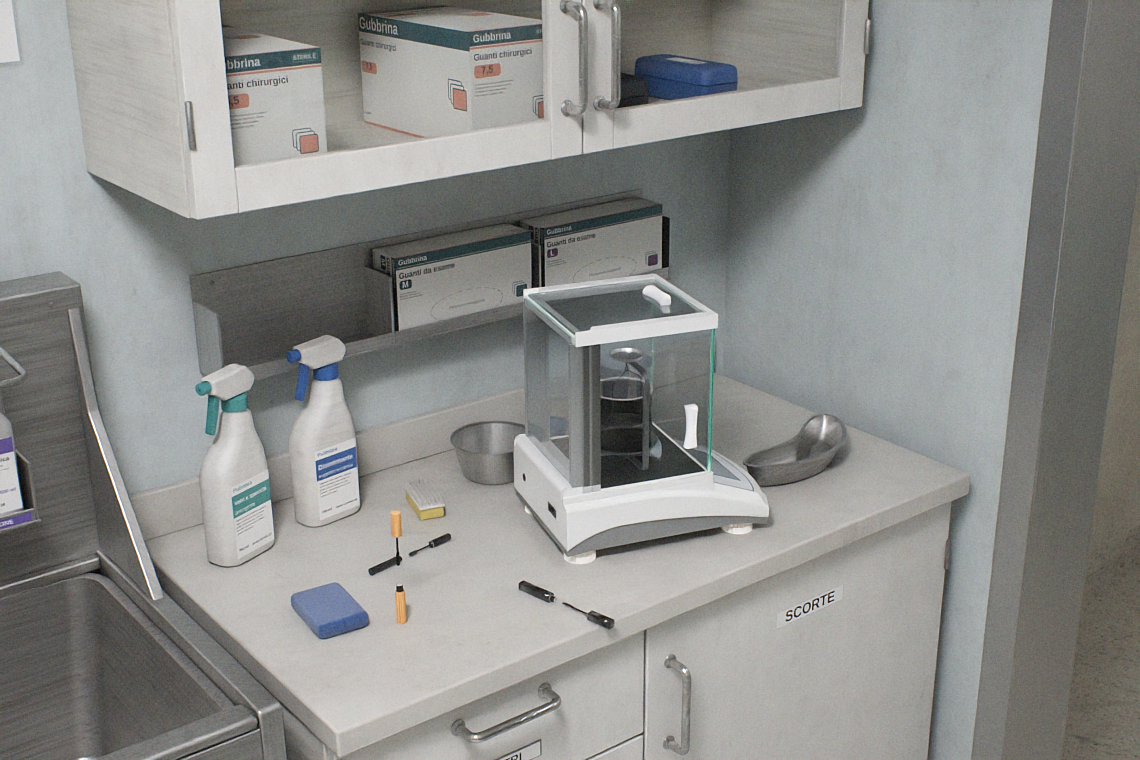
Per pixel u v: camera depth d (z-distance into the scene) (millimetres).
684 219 2494
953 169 2144
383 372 2199
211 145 1576
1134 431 3650
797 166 2394
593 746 1884
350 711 1621
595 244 2292
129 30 1619
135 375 1953
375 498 2137
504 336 2323
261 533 1963
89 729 1923
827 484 2170
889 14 2174
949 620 2351
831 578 2099
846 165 2309
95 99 1753
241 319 2023
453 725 1718
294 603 1818
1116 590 3684
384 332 2113
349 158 1685
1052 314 2055
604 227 2293
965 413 2229
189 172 1578
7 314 1749
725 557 1955
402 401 2236
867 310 2342
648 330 1859
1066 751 3046
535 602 1846
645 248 2359
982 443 2215
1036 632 2275
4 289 1771
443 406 2287
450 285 2141
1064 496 2212
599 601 1847
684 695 1912
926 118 2162
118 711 1871
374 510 2100
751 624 2015
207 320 1943
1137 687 3269
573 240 2262
